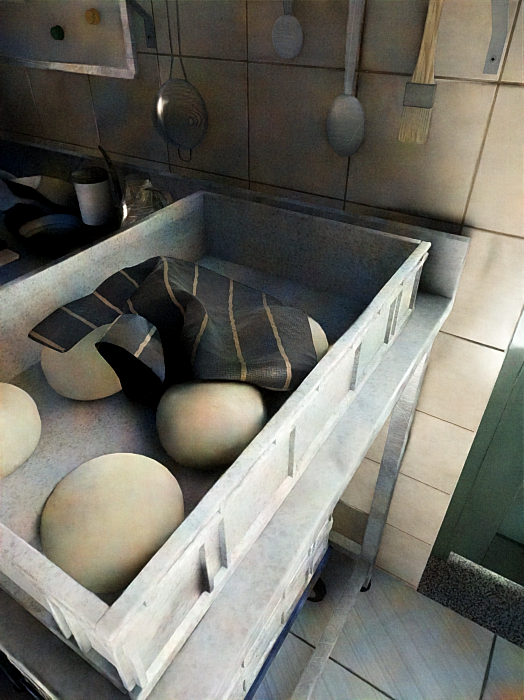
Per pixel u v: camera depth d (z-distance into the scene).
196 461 0.474
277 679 1.152
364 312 0.535
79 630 0.340
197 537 0.337
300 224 0.760
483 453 1.119
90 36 0.952
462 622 1.252
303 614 1.270
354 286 0.764
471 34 0.635
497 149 0.685
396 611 1.275
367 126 0.765
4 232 1.011
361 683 1.145
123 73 0.950
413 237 0.774
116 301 0.624
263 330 0.571
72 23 0.959
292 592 1.033
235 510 0.397
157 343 0.566
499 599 1.297
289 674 1.160
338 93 0.763
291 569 0.438
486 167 0.704
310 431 0.504
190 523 0.329
